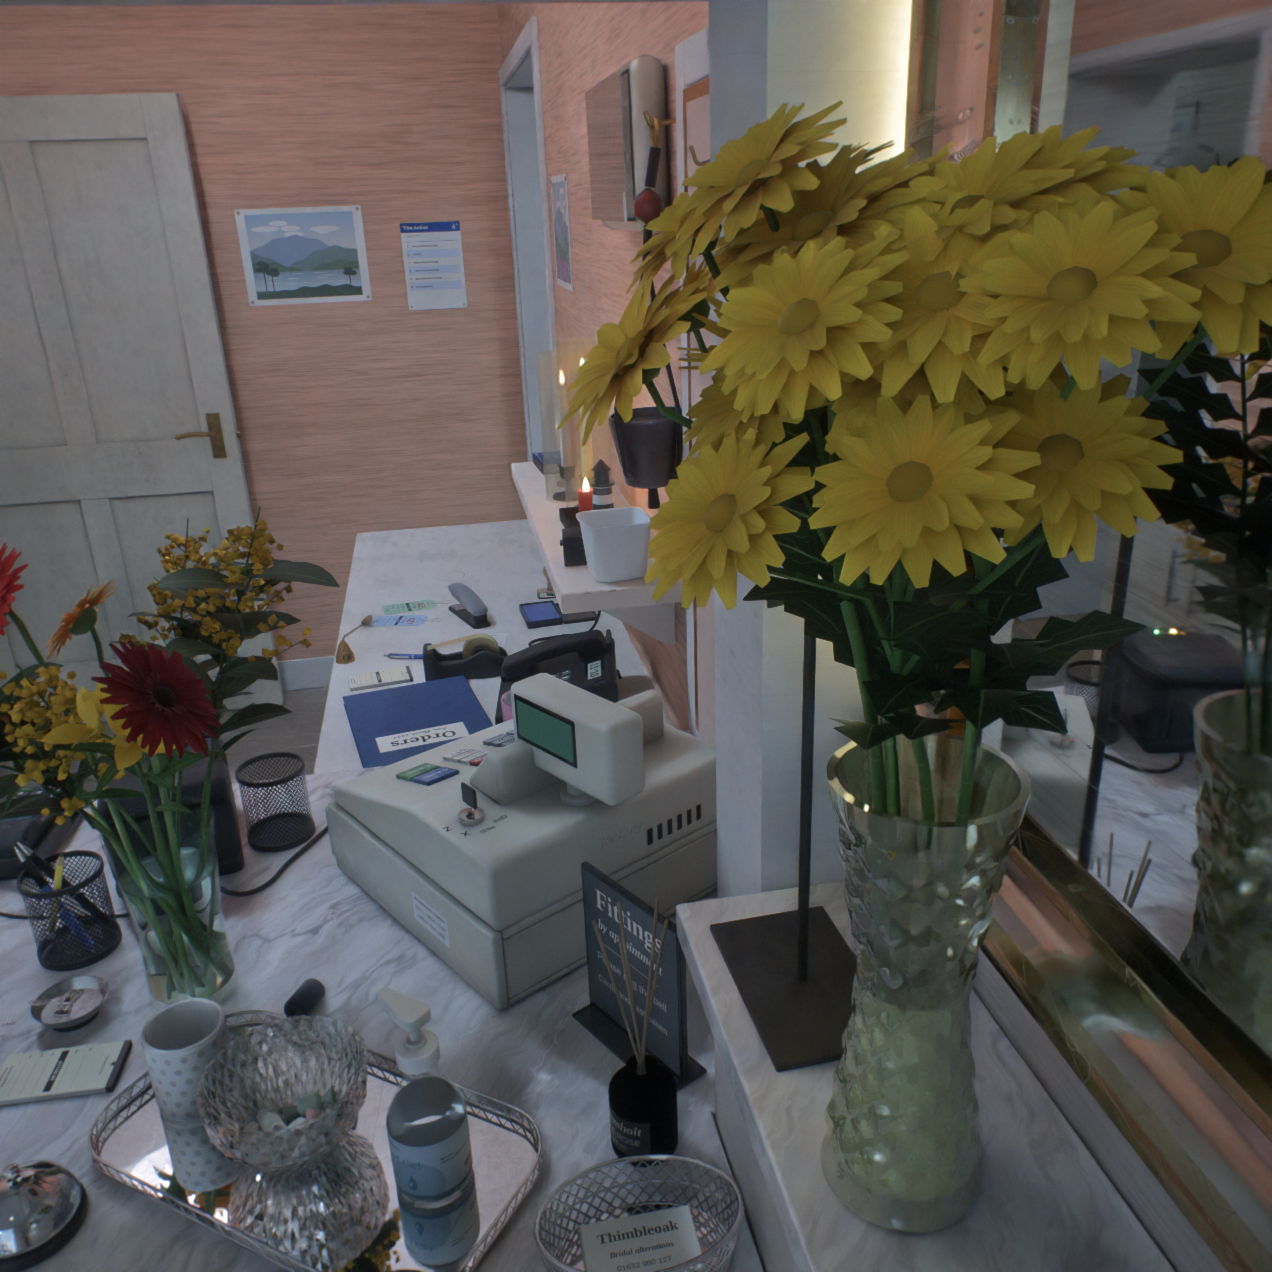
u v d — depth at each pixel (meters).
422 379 3.859
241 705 4.006
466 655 1.951
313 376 3.788
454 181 3.649
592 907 1.012
